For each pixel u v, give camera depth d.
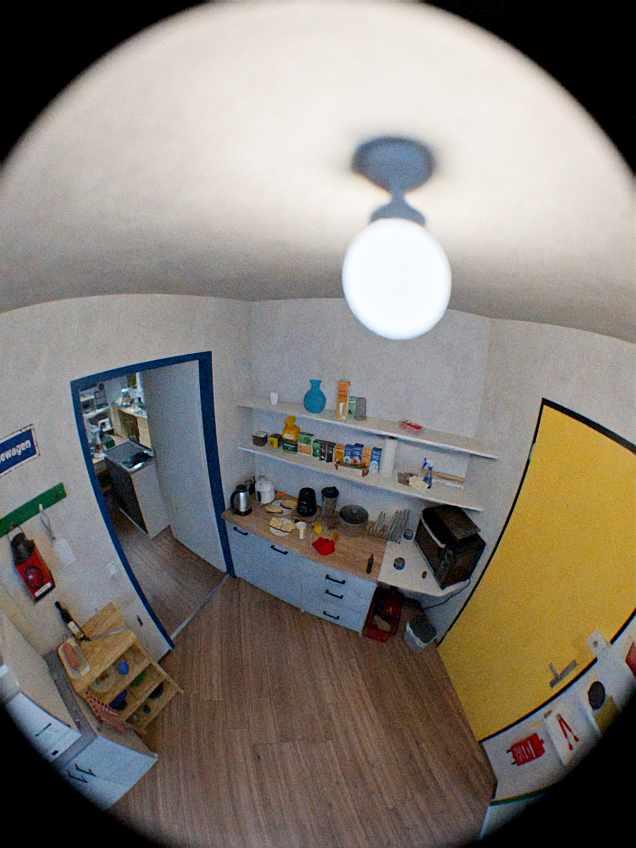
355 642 1.750
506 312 0.945
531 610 0.784
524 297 0.616
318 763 0.811
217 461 1.890
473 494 1.490
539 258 0.316
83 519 0.860
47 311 0.540
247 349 2.021
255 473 2.458
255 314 1.966
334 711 1.193
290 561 1.838
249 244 0.608
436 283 0.231
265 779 0.665
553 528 0.770
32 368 0.531
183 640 1.565
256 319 1.976
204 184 0.274
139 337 1.083
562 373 0.754
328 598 1.795
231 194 0.325
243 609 1.995
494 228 0.304
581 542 0.577
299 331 1.850
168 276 0.818
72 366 0.740
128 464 2.552
